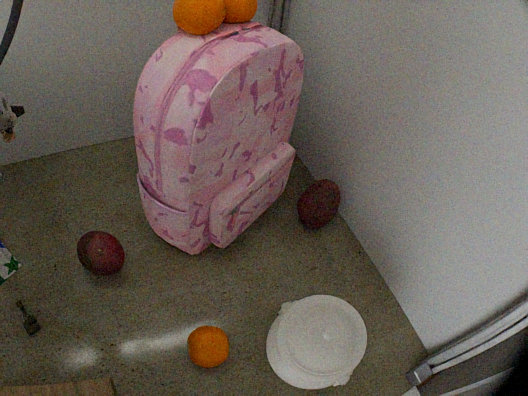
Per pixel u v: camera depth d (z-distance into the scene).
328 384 0.304
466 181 0.301
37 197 0.563
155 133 0.344
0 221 0.512
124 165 0.641
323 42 0.513
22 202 0.550
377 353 0.380
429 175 0.360
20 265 0.453
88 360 0.361
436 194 0.352
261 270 0.490
